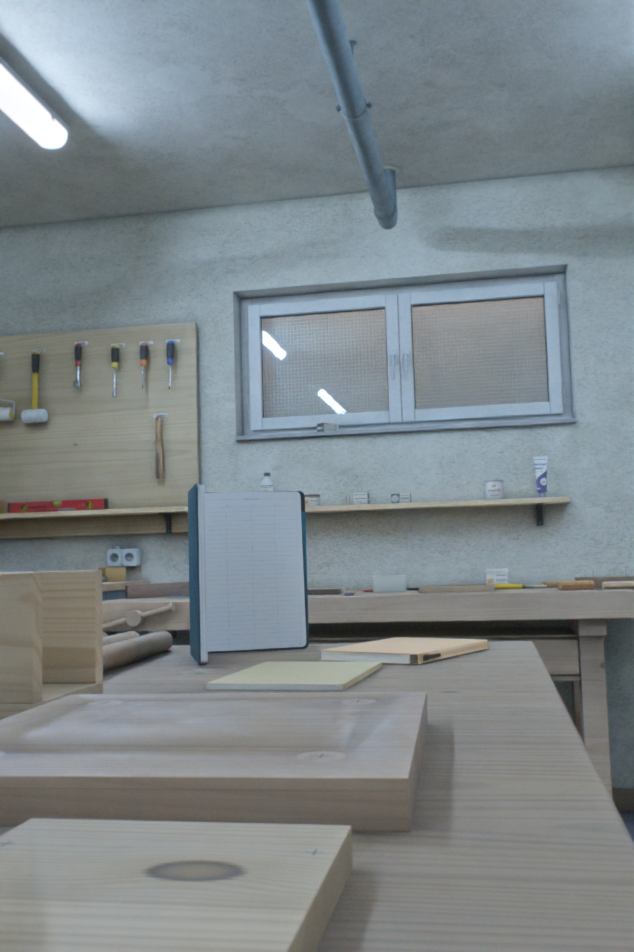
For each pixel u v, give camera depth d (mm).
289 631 1434
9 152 3525
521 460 3797
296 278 4033
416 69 3010
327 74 3025
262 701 730
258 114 3282
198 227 4134
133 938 293
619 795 3614
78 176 3759
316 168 3747
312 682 984
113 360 4061
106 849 386
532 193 3876
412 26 2765
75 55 2870
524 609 3096
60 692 878
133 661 1303
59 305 4226
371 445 3914
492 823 472
